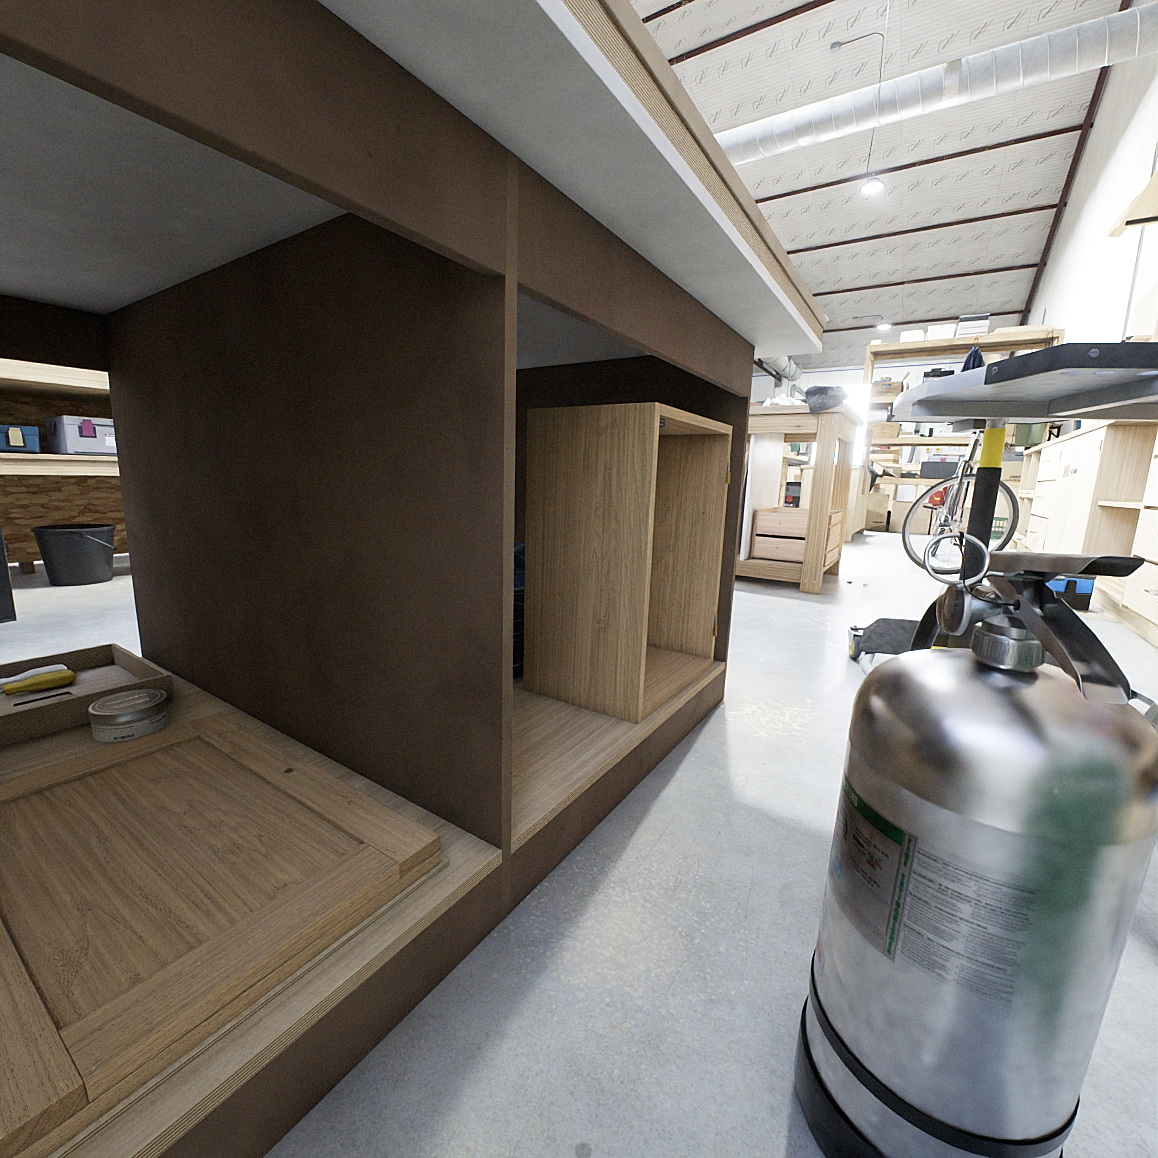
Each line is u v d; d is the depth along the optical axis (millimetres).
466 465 566
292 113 329
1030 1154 334
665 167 508
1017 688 328
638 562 904
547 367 1457
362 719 740
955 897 323
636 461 880
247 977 415
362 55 361
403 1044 495
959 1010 329
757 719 1213
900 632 1488
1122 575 276
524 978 567
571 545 974
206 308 825
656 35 5730
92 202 599
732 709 1262
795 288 952
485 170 466
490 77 397
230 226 657
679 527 1258
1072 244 6662
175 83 279
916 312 10363
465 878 573
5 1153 300
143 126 461
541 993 551
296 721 844
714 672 1230
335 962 468
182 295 863
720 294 853
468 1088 461
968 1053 331
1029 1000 313
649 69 449
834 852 420
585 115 437
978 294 9542
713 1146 424
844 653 1708
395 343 600
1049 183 7209
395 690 689
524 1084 465
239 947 433
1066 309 6515
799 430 2560
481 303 525
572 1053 493
